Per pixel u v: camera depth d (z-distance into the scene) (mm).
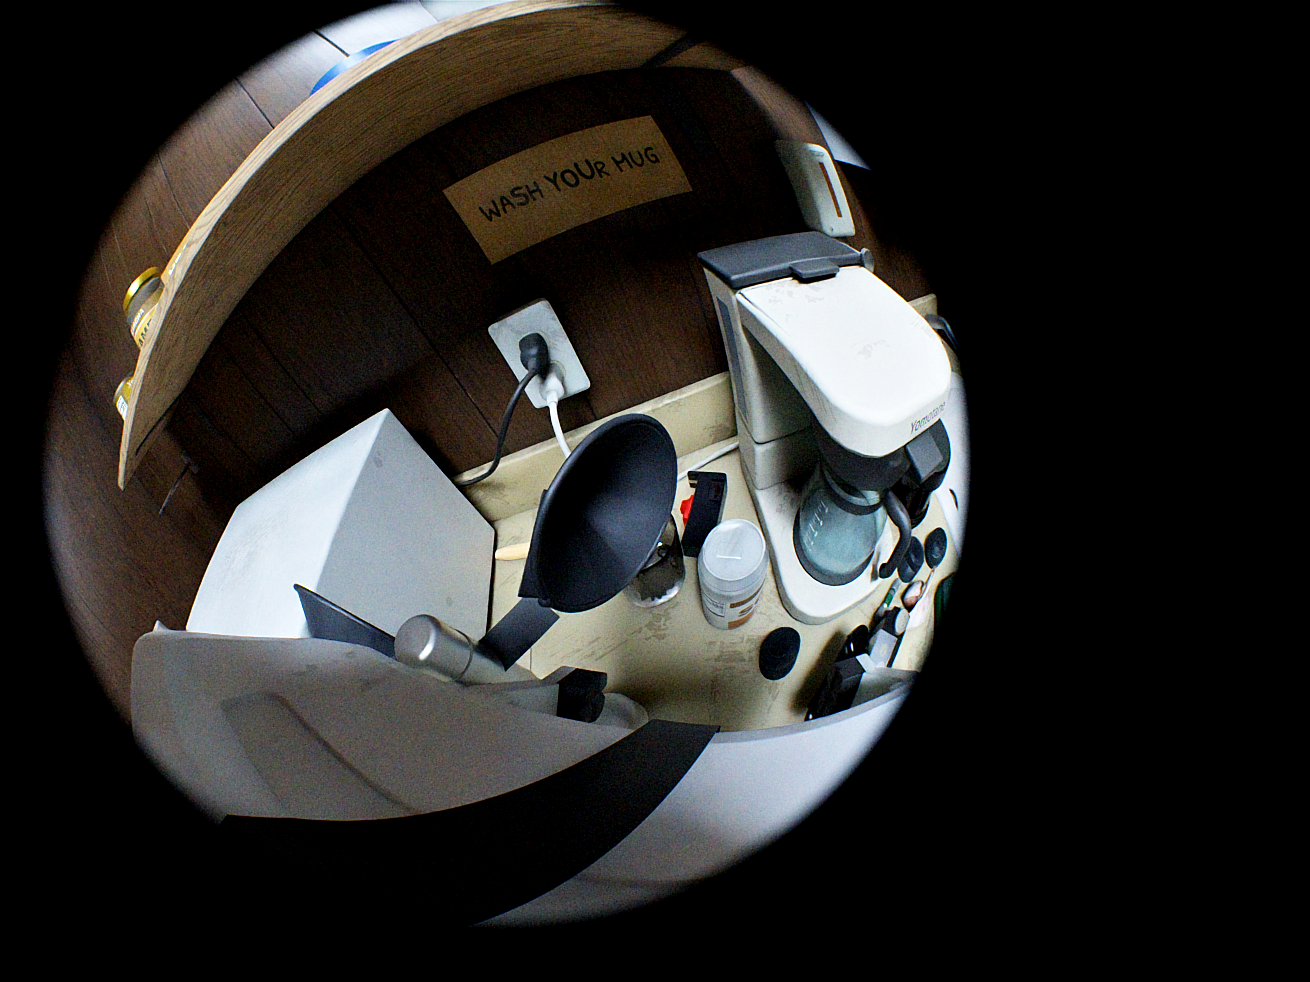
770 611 272
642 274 339
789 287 171
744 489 387
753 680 234
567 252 332
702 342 382
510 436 497
